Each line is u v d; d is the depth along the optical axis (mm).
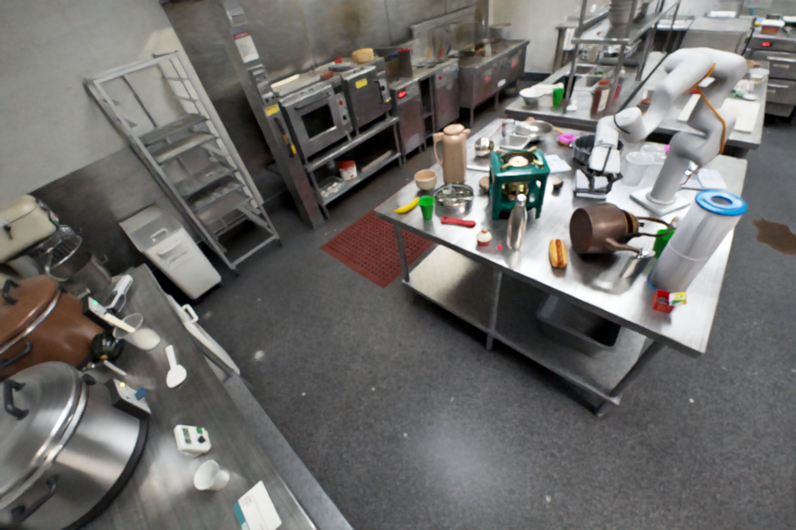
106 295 1538
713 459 1337
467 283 2042
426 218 1572
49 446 682
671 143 1219
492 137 2128
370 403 1827
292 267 2830
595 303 1081
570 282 1164
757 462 1289
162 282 3009
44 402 734
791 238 2105
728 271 2018
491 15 5065
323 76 2681
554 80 2636
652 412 1528
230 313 2548
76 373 830
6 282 1056
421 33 3996
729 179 1422
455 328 2091
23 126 1933
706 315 972
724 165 1503
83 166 2255
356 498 1497
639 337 1580
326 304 2441
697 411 1488
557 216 1440
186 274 2453
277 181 3503
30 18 1755
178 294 2837
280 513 763
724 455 1337
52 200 2193
